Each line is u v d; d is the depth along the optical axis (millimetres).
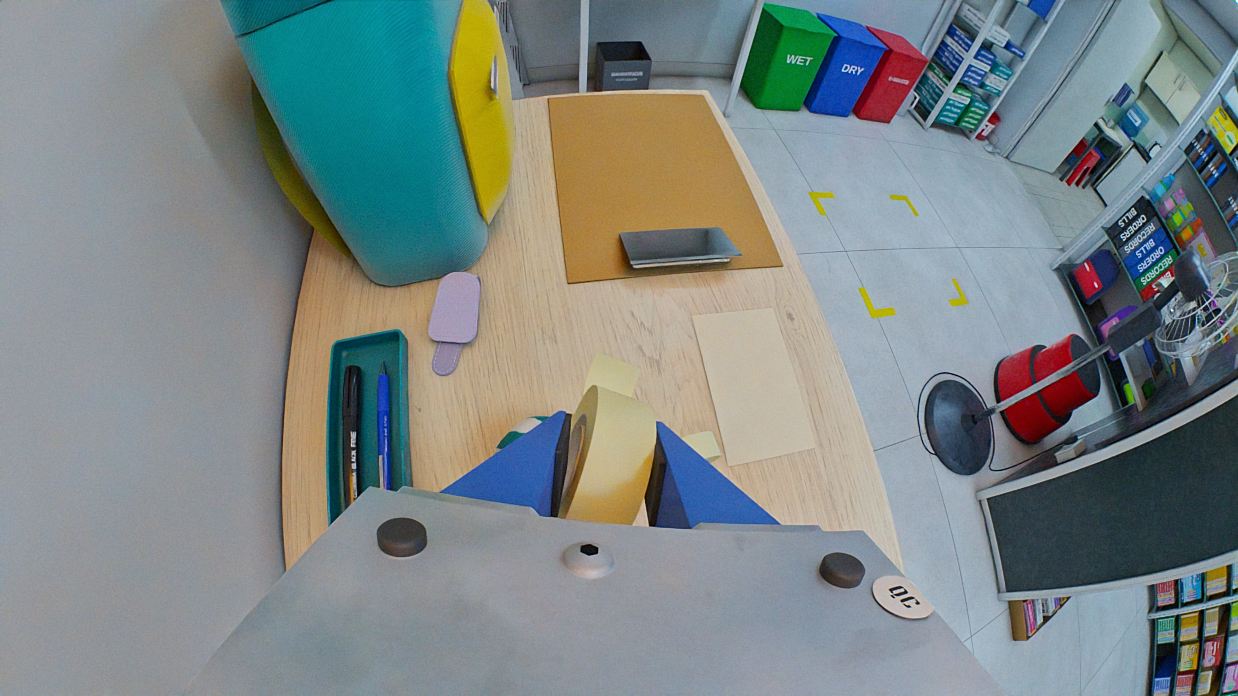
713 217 459
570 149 487
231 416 257
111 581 98
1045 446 1374
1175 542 424
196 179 213
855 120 2135
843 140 2016
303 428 329
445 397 356
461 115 276
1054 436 1399
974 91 2072
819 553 53
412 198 302
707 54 1996
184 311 209
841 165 1912
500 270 412
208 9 166
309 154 233
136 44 103
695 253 407
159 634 119
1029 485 1016
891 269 1654
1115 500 672
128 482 135
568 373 374
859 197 1823
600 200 455
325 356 360
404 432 324
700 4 1704
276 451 315
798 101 2009
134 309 156
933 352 1502
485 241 411
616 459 120
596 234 435
